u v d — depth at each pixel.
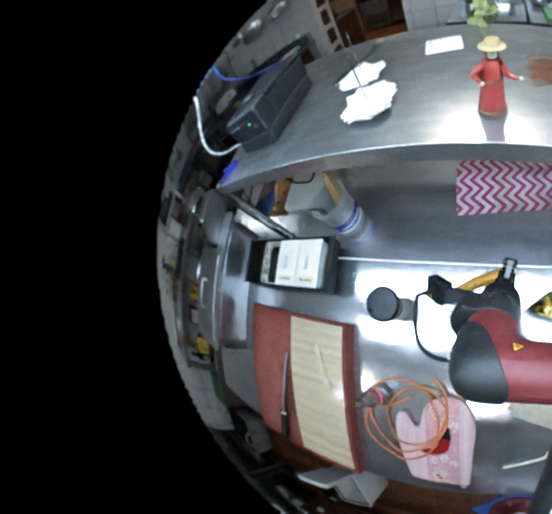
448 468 0.516
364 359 0.634
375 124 0.353
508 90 0.371
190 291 0.670
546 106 0.360
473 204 0.763
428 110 0.358
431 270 0.710
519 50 0.415
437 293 0.455
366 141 0.343
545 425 0.583
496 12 0.207
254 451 0.718
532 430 0.581
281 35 0.989
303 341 0.596
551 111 0.356
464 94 0.368
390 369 0.629
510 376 0.273
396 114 0.358
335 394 0.555
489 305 0.387
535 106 0.359
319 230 0.747
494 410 0.601
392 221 0.753
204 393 0.529
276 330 0.599
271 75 0.274
